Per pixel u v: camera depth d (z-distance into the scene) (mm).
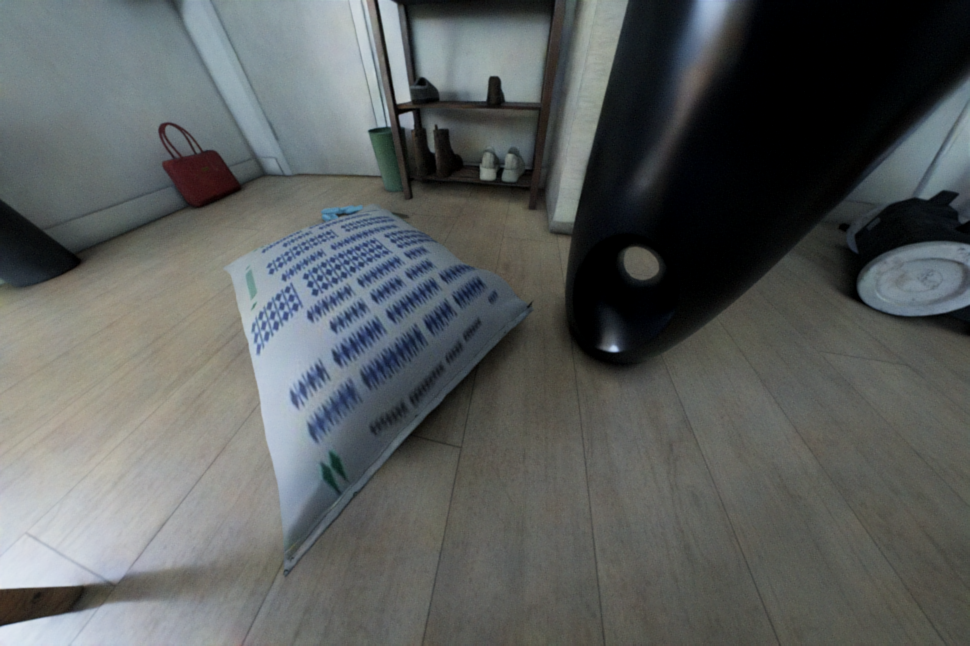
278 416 293
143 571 286
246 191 1335
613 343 451
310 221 1021
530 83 1009
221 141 1306
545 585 288
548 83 776
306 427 288
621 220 305
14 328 584
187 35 1099
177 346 544
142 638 249
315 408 294
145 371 495
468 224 977
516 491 359
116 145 937
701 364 514
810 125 170
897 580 279
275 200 1216
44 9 736
